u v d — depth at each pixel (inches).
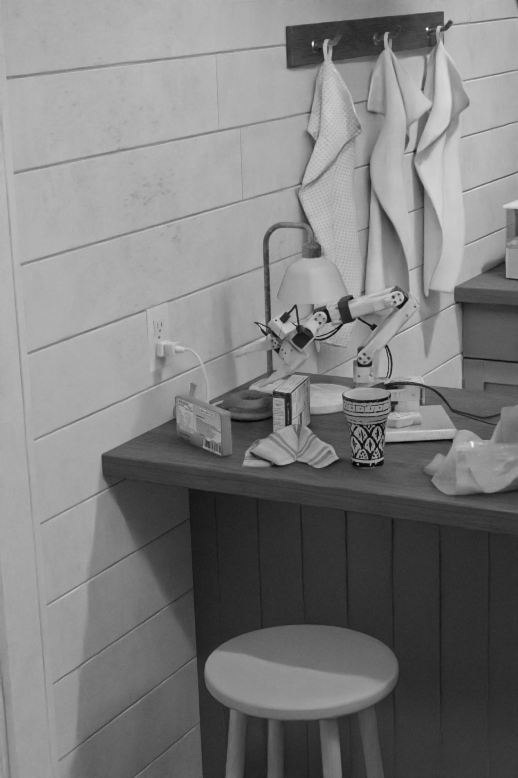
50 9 93.28
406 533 105.38
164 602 111.97
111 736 107.37
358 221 134.95
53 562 99.17
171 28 105.37
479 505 90.21
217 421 100.59
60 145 95.50
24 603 95.82
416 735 109.07
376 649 97.33
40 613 97.26
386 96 132.94
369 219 136.95
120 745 108.53
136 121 102.69
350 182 125.26
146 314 106.04
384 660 95.77
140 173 103.72
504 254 169.07
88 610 103.29
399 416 103.40
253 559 112.15
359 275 127.21
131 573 107.61
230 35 112.45
